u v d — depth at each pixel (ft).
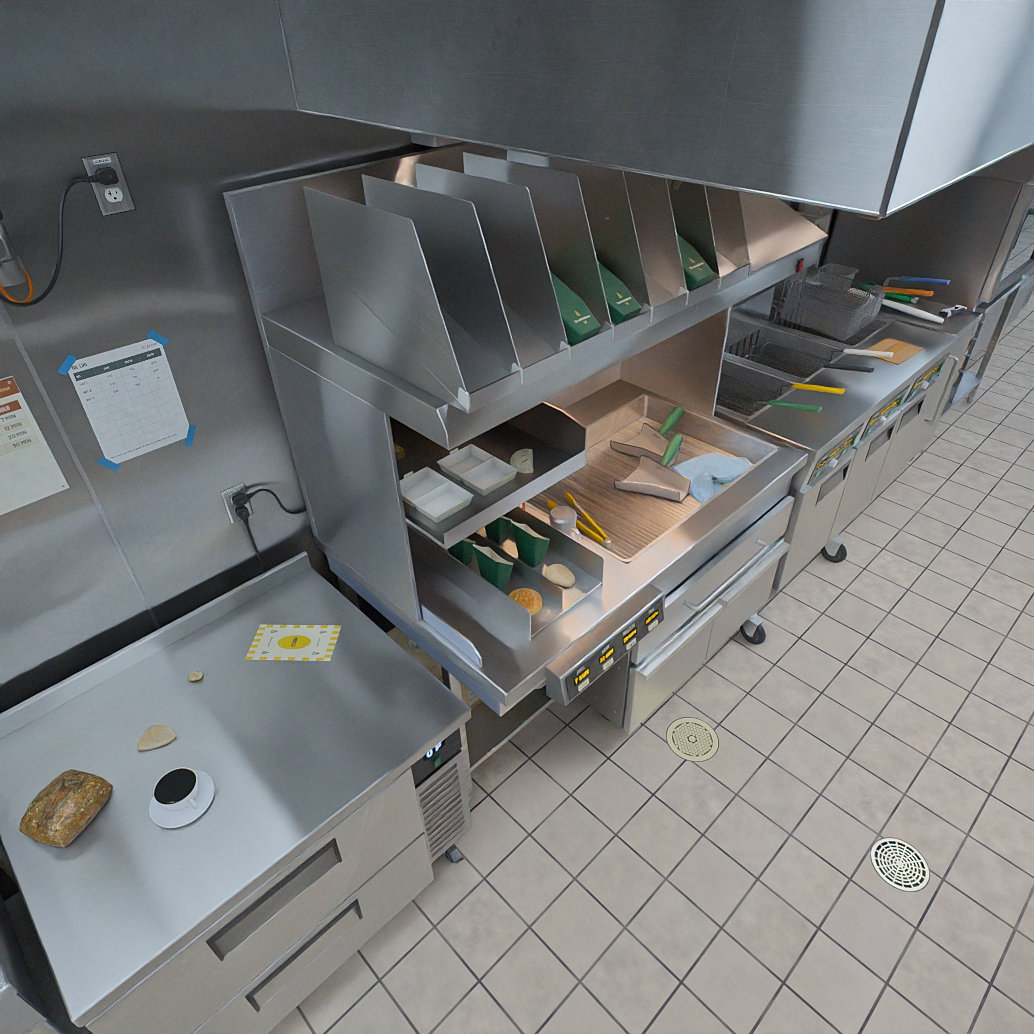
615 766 8.487
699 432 9.273
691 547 7.127
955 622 10.160
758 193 3.268
